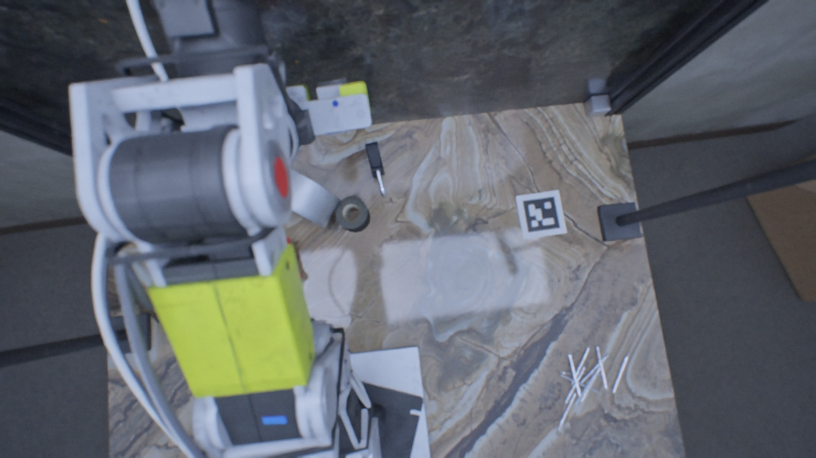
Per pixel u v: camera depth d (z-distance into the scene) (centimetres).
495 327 61.1
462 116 65.5
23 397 143.4
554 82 57.3
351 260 62.4
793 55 91.1
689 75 94.1
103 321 24.6
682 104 113.5
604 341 60.8
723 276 149.6
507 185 64.0
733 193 39.9
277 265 20.3
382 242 62.8
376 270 62.2
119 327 59.8
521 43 46.3
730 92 109.3
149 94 18.3
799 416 143.1
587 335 60.9
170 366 60.2
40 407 143.0
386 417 57.3
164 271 19.0
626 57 52.3
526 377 60.1
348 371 32.5
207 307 19.6
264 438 24.2
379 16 38.8
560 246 62.7
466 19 40.8
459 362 60.4
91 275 149.2
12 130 47.9
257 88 17.3
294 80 48.8
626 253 62.6
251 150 16.6
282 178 19.0
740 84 104.4
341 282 61.9
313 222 56.9
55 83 43.9
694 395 144.0
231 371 21.4
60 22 34.9
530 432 59.1
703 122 134.3
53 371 144.6
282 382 22.1
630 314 61.4
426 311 61.4
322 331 31.1
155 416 24.0
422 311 61.4
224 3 20.5
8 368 144.7
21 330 146.5
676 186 154.1
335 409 25.9
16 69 40.7
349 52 44.2
